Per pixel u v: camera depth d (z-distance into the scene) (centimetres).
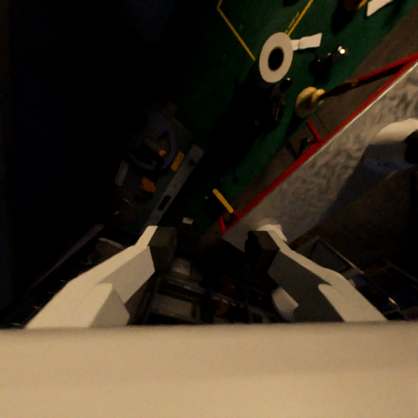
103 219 55.0
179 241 73.6
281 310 41.9
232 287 209.4
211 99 41.3
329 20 33.9
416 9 81.9
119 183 47.0
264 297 246.3
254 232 6.8
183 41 34.7
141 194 47.4
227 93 40.7
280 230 69.8
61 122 38.9
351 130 46.7
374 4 32.5
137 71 37.3
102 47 34.7
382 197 155.6
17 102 28.5
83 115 42.0
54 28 27.2
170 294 164.5
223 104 42.1
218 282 212.6
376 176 56.6
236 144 45.5
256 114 41.5
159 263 5.9
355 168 54.3
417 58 39.2
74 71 34.5
